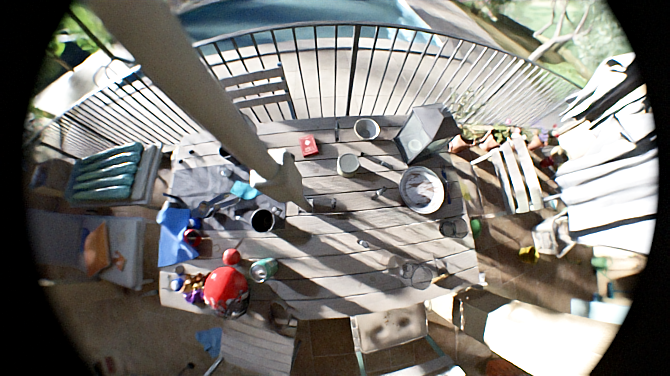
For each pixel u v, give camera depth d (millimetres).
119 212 1201
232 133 137
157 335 836
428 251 568
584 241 486
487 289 1112
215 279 404
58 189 775
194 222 545
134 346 730
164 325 888
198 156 674
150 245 1132
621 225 295
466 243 577
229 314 375
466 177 956
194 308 453
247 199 607
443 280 529
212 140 703
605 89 408
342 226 594
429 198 633
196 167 652
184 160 663
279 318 473
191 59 73
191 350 846
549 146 1736
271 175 243
